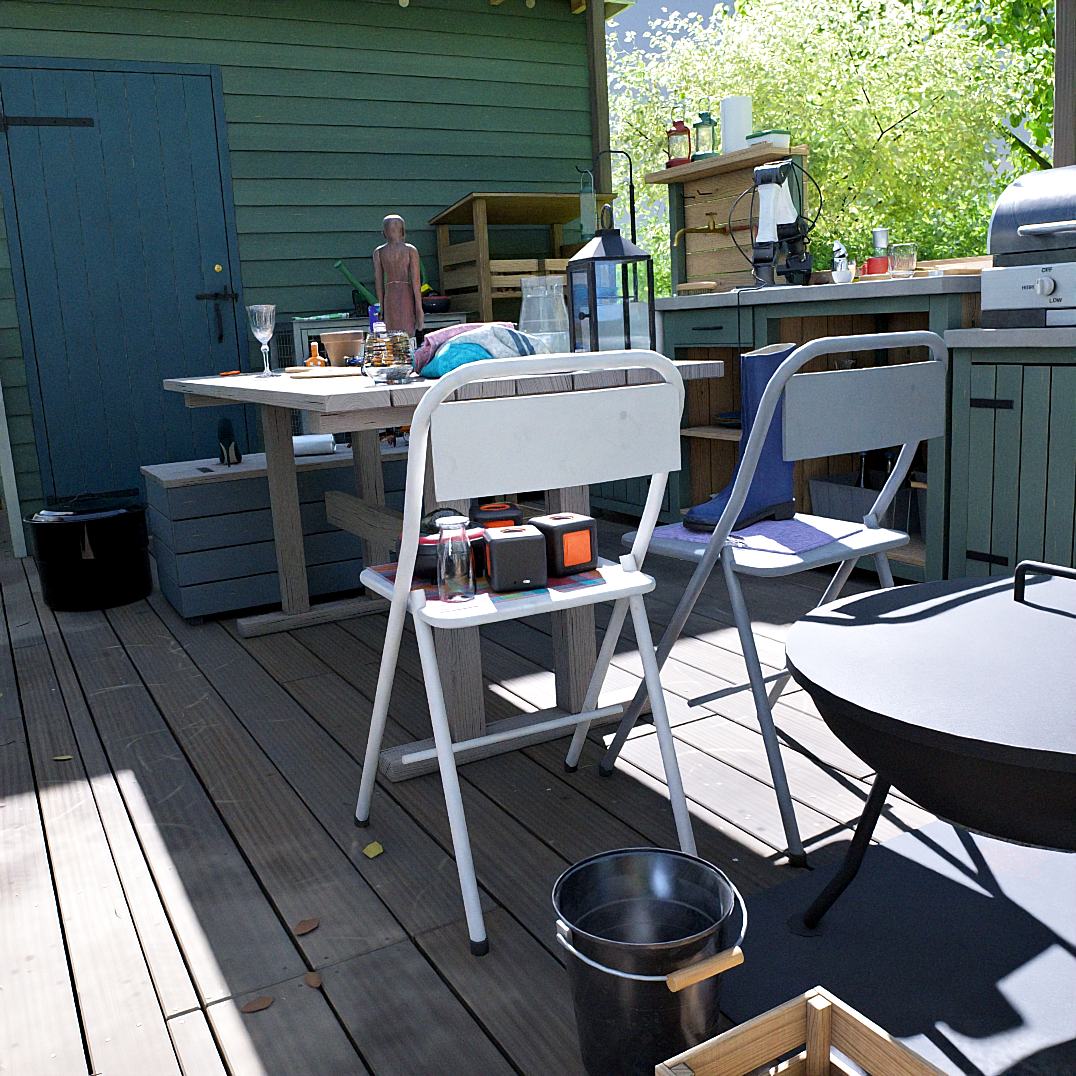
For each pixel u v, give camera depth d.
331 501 2.942
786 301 3.169
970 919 1.387
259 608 3.289
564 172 5.302
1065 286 2.389
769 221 3.454
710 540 1.588
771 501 1.845
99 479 4.437
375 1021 1.262
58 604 3.345
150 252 4.398
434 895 1.545
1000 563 2.665
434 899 1.534
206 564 3.085
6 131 4.066
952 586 1.312
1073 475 2.450
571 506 2.036
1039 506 2.543
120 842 1.760
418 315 2.106
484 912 1.496
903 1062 0.946
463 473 1.289
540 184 5.250
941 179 15.897
